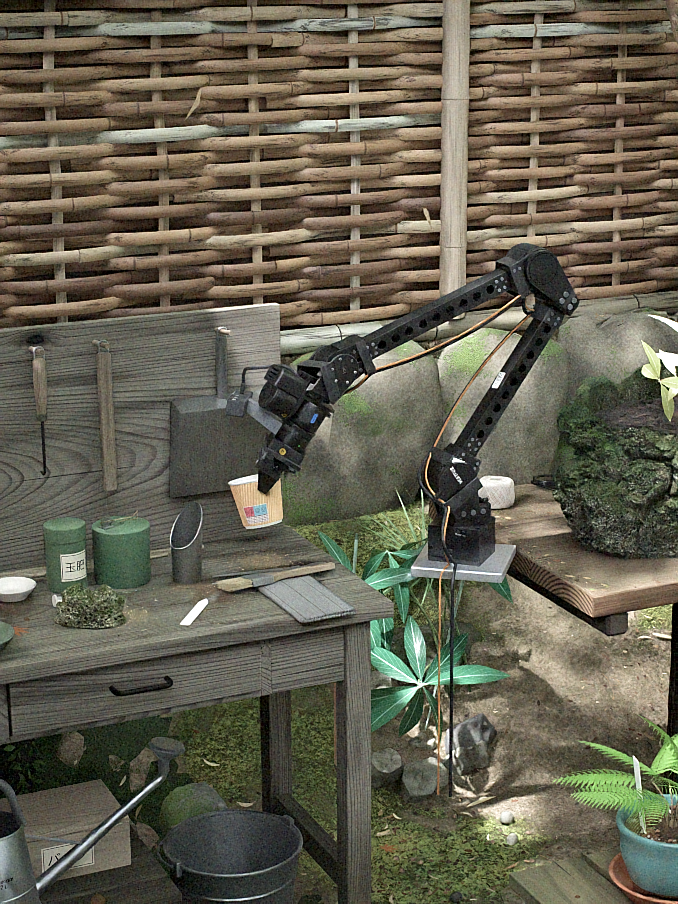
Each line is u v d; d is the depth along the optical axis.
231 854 3.335
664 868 1.905
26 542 3.145
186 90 4.203
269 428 3.067
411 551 3.942
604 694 4.182
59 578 3.032
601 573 3.218
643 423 3.323
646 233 4.815
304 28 4.267
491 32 4.473
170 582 3.090
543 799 3.892
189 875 3.128
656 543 3.287
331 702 4.001
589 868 2.021
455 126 4.431
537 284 3.130
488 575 3.172
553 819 3.805
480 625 4.248
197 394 3.209
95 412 3.139
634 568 3.241
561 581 3.199
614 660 4.262
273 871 3.128
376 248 4.468
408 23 4.383
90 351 3.108
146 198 4.231
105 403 3.080
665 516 3.250
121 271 4.262
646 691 4.216
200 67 4.191
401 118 4.427
